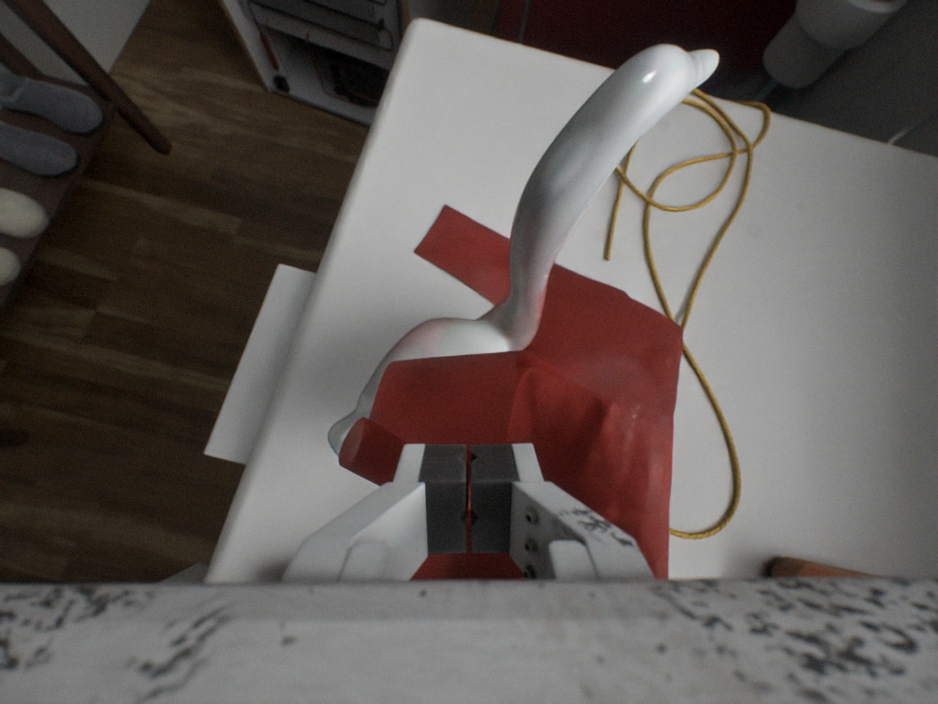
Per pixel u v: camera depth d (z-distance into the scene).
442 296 0.298
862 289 0.325
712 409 0.294
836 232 0.335
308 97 1.296
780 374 0.303
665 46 0.079
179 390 1.092
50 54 1.126
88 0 1.184
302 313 0.294
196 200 1.216
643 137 0.342
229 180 1.238
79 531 1.001
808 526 0.280
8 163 0.989
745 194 0.332
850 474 0.290
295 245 1.207
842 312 0.319
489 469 0.082
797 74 0.496
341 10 0.991
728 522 0.273
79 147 1.012
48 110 0.970
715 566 0.270
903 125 0.568
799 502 0.283
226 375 1.109
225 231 1.201
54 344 1.095
